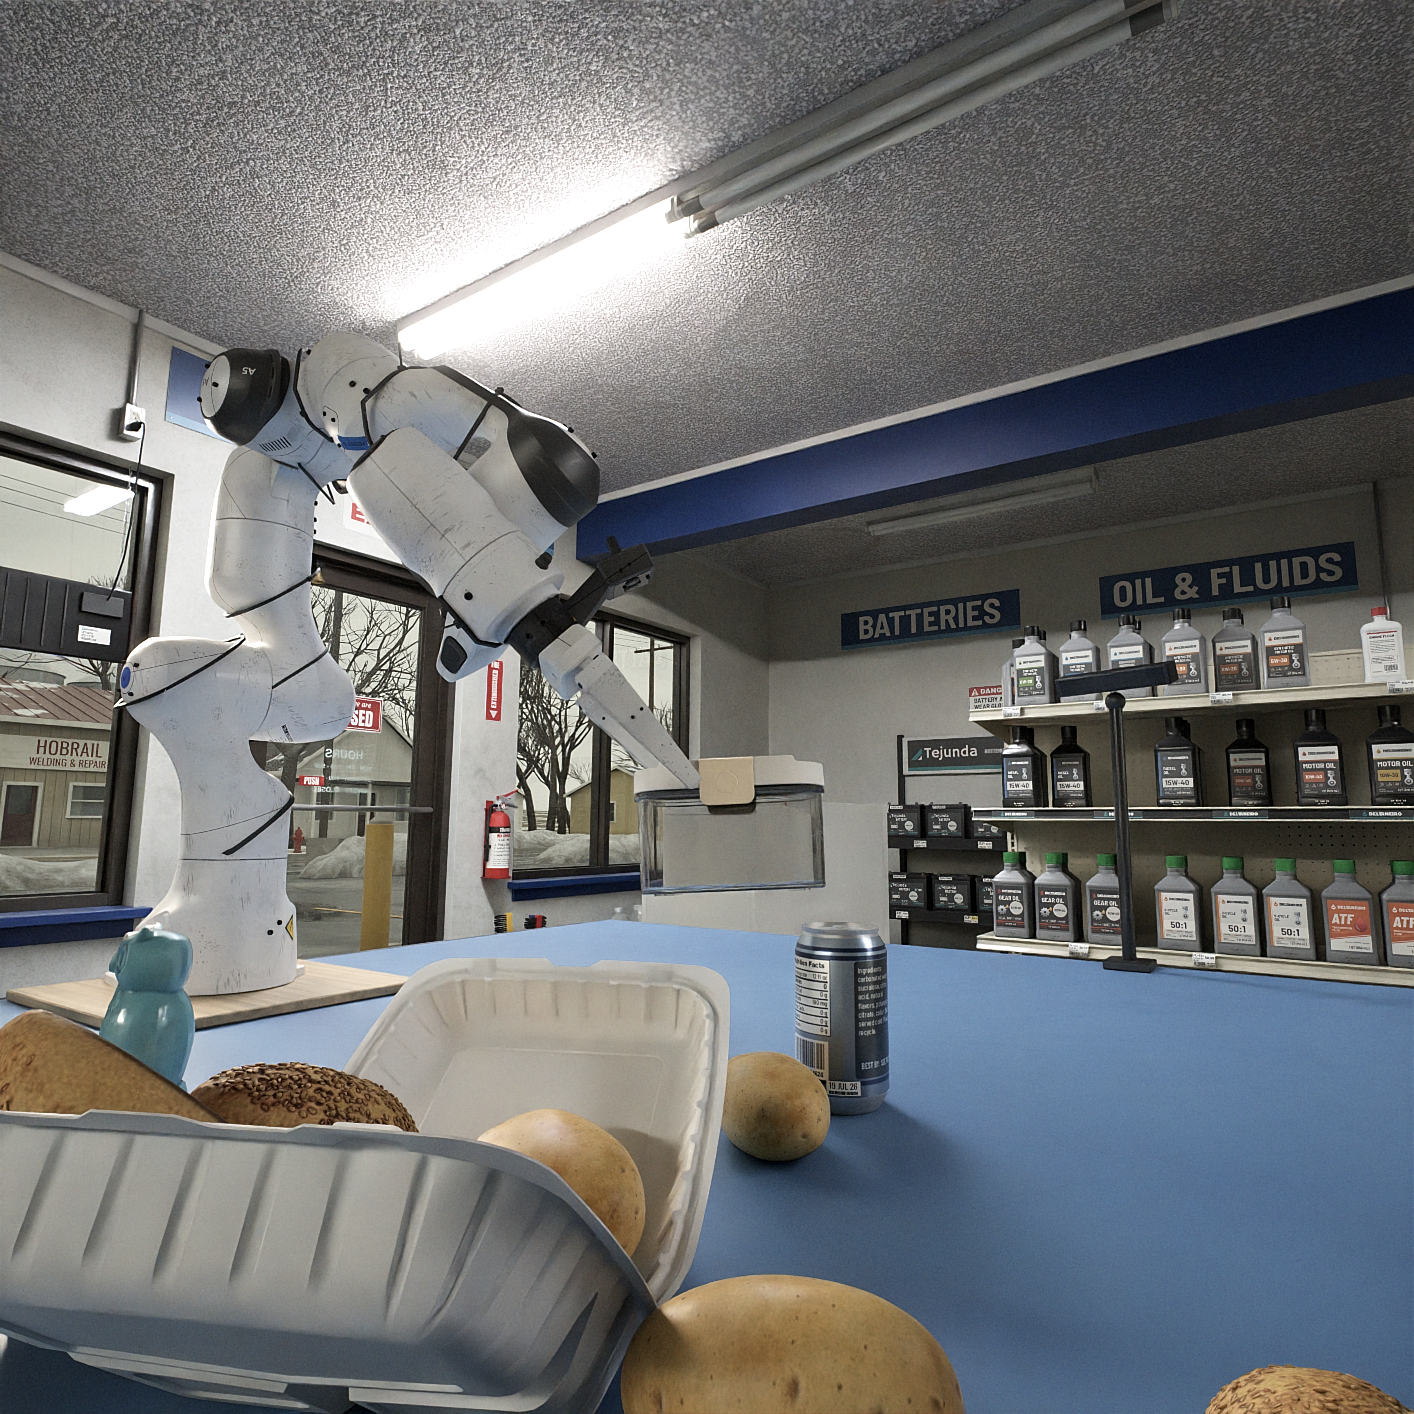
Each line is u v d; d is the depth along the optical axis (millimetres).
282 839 1013
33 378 2777
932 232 2606
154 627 3057
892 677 5841
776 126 2214
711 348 3250
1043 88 2094
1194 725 2748
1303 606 4578
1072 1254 403
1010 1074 695
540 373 3439
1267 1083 675
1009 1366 320
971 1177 491
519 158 2326
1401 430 3882
